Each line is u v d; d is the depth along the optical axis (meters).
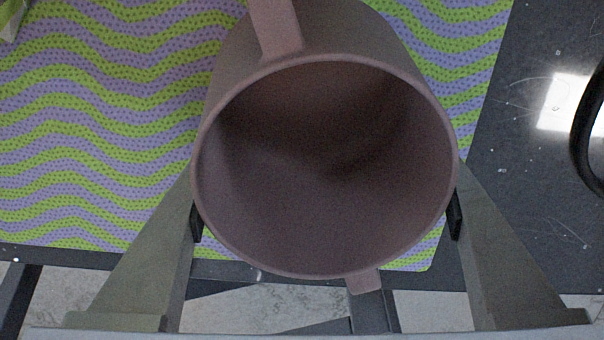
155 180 0.246
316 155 0.238
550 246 0.285
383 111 0.229
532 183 0.262
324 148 0.237
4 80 0.215
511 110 0.241
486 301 0.150
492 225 0.171
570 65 0.231
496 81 0.233
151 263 0.162
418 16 0.215
